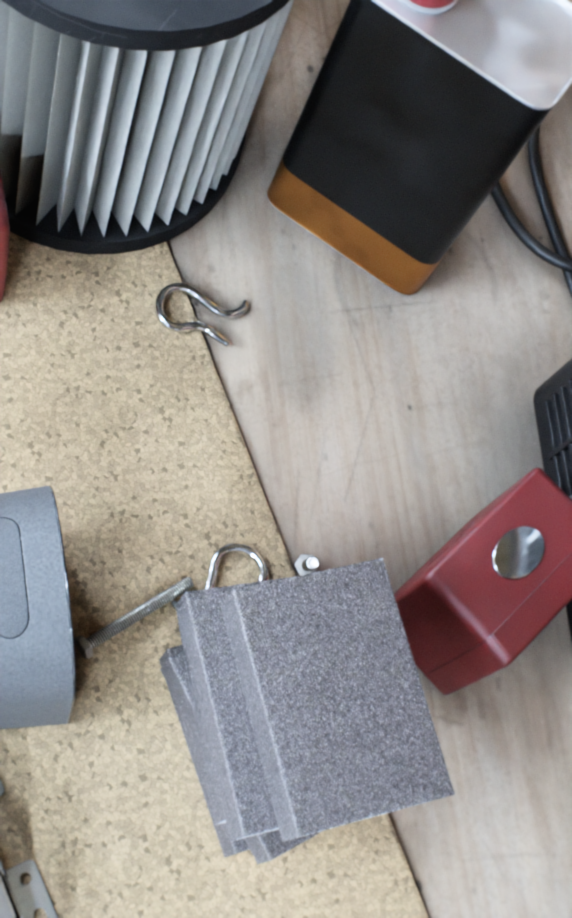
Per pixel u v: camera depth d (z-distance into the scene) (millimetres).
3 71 634
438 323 771
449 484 733
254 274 758
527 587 620
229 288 751
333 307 760
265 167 787
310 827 511
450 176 667
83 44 592
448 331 770
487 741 683
